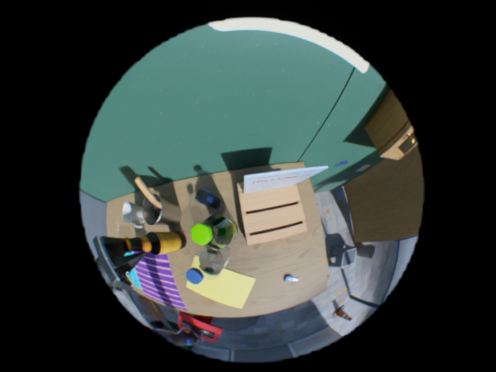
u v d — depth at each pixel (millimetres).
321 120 222
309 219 359
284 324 724
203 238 120
